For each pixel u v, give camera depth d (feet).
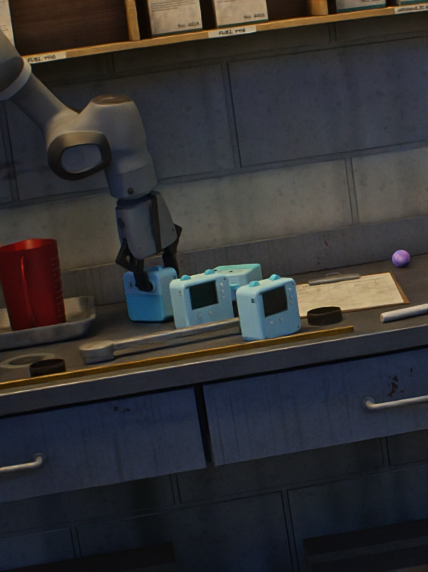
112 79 9.833
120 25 9.746
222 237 10.186
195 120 10.004
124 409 8.121
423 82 10.304
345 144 10.260
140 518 10.404
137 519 10.401
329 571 9.779
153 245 9.080
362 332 8.359
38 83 8.872
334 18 9.427
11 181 9.811
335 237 10.298
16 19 9.587
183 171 10.046
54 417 8.042
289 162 10.208
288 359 8.229
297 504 10.642
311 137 10.199
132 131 8.765
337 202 10.320
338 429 8.411
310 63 10.108
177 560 10.518
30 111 8.920
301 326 8.685
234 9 9.461
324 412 8.376
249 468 10.516
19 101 8.865
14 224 9.855
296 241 10.243
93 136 8.684
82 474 8.132
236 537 10.584
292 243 10.239
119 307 9.881
